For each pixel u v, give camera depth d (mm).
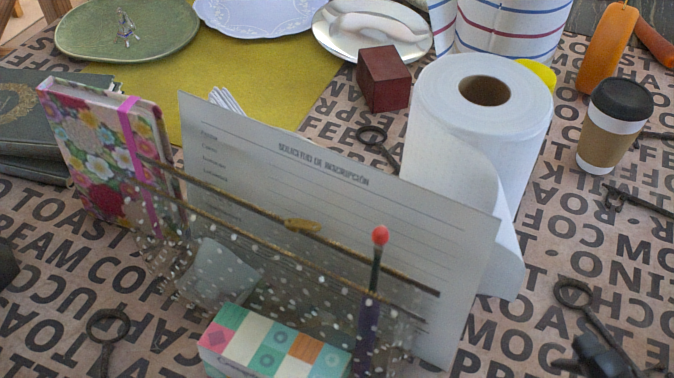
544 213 680
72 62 847
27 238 633
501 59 533
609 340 565
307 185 500
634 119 648
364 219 490
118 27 845
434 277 487
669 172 732
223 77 830
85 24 893
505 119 476
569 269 628
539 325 581
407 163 541
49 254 619
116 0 939
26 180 689
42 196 674
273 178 516
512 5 694
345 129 768
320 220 516
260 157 509
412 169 533
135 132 530
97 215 649
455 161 483
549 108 488
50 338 555
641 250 648
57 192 678
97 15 910
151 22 902
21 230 640
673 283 619
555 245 649
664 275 626
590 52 761
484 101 535
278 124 766
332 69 851
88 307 578
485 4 709
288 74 839
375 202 474
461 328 504
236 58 861
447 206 441
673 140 773
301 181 501
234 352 443
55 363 538
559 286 604
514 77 515
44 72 746
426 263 483
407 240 479
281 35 882
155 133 542
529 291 607
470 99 535
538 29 716
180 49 872
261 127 489
